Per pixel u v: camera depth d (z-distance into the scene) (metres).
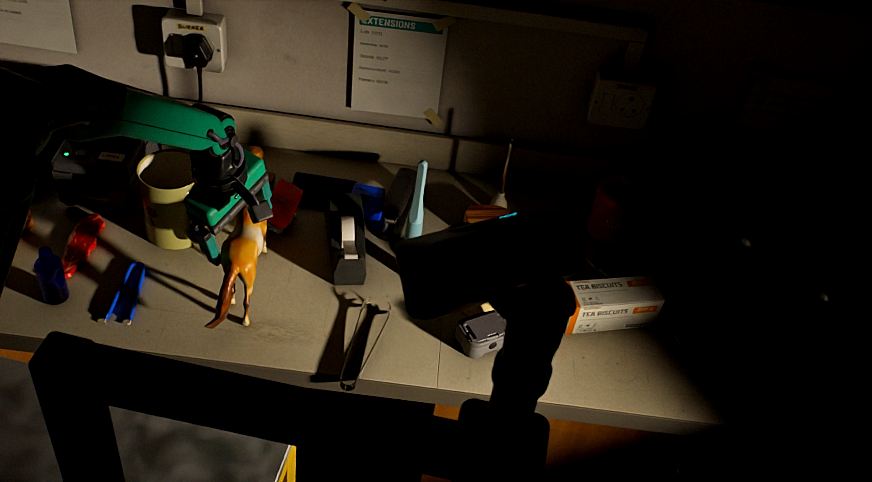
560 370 1.314
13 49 1.525
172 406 0.582
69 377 0.576
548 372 0.516
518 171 1.607
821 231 1.615
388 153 1.599
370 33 1.447
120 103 0.862
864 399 1.341
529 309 0.469
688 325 1.404
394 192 1.467
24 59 1.537
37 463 1.083
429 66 1.481
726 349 1.377
